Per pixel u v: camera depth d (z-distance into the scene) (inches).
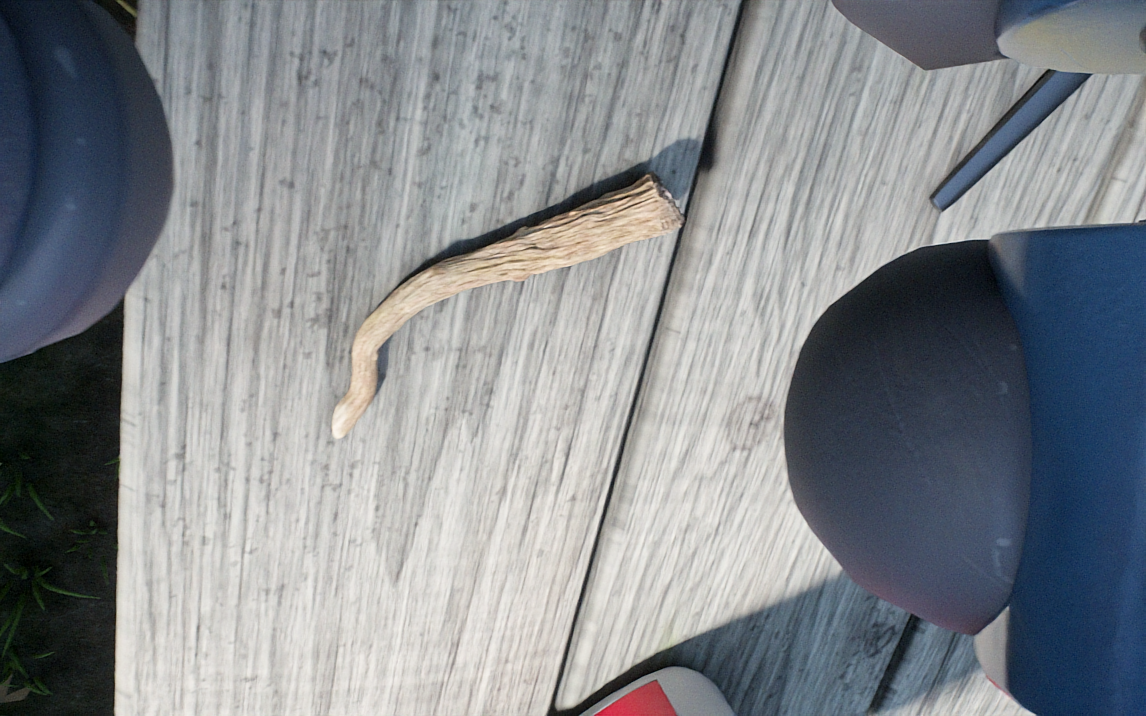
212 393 8.53
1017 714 16.22
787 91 9.23
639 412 10.59
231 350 8.41
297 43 7.47
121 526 8.90
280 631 9.96
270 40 7.40
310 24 7.45
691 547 11.57
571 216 8.59
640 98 8.70
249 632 9.83
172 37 7.14
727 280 9.98
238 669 9.99
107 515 40.27
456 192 8.49
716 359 10.40
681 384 10.39
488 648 11.11
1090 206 11.72
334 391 8.94
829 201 9.99
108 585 41.72
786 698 13.64
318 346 8.68
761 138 9.36
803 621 12.98
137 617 9.28
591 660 11.85
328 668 10.41
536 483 10.27
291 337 8.55
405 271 8.65
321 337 8.65
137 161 1.97
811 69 9.22
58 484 38.89
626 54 8.46
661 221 8.62
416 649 10.73
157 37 7.11
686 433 10.73
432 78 7.97
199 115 7.46
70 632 42.07
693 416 10.65
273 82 7.54
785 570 12.37
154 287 7.93
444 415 9.48
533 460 10.11
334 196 8.12
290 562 9.62
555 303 9.35
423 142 8.18
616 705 11.69
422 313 8.90
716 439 10.92
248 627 9.80
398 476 9.61
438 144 8.24
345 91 7.77
